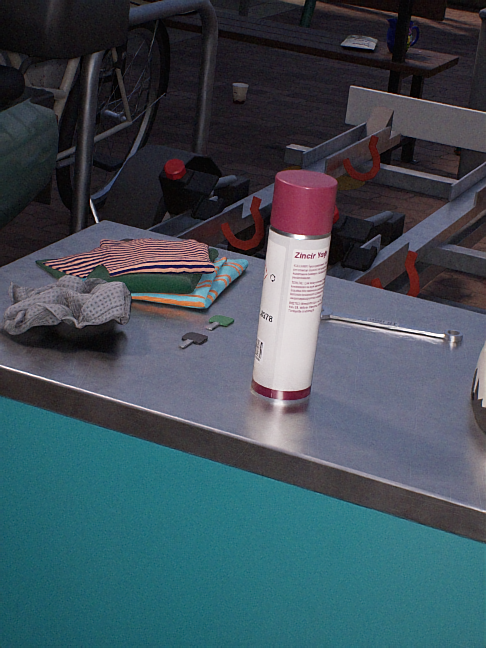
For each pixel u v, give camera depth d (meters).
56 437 1.646
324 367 1.741
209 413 1.594
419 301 1.979
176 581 1.634
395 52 5.794
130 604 1.669
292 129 6.506
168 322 1.820
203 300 1.861
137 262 1.903
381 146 4.799
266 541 1.572
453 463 1.544
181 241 2.010
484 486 1.504
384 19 9.264
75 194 4.216
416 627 1.526
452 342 1.856
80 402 1.620
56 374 1.646
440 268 4.093
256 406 1.623
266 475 1.550
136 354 1.719
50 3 3.452
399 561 1.513
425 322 1.910
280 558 1.571
